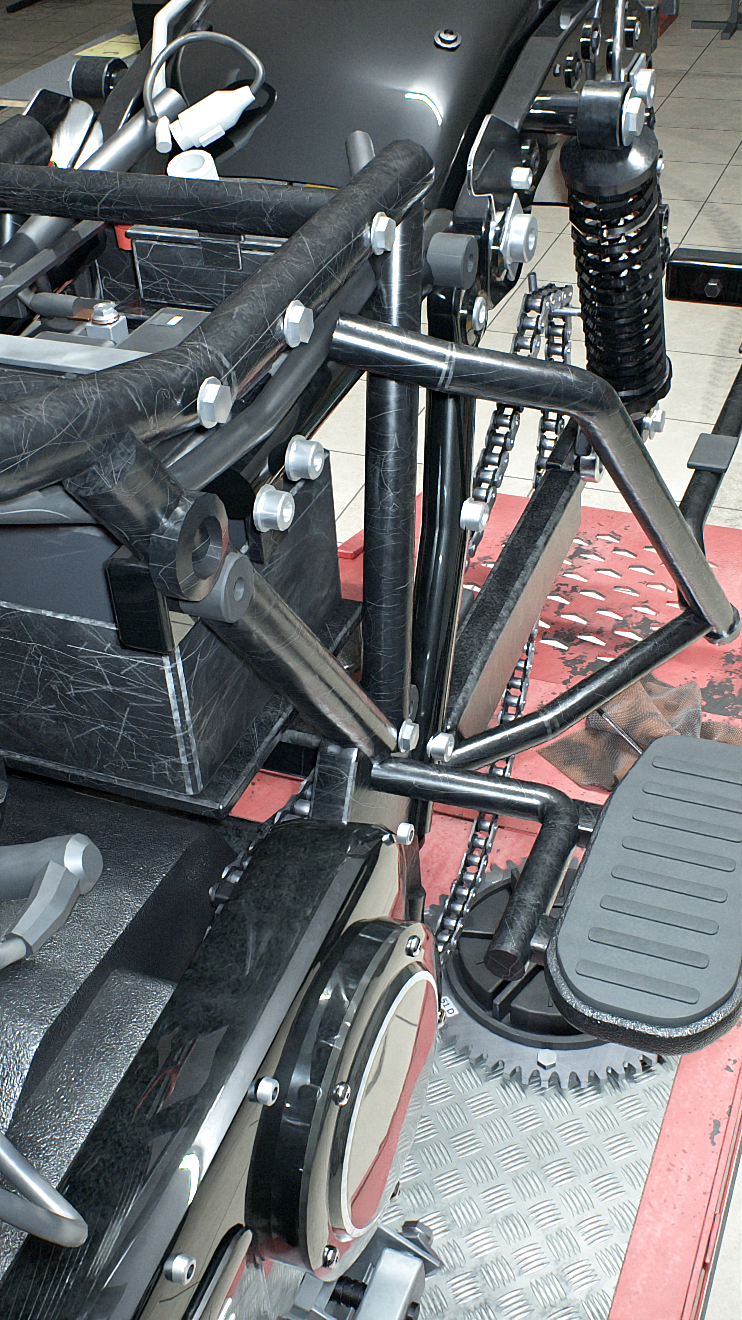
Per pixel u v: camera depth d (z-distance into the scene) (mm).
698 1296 1088
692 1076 1204
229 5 928
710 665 1708
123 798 880
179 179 731
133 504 532
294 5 902
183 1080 609
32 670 699
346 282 736
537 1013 1199
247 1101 603
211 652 692
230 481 661
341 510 3480
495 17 886
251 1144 610
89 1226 564
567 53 902
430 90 848
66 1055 635
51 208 759
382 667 806
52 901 439
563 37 892
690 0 7378
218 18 922
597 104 857
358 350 694
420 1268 938
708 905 693
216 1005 637
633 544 2122
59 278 841
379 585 792
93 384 521
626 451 759
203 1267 584
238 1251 603
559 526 1069
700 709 1527
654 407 1109
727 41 6700
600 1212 1103
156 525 547
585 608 1868
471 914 1326
